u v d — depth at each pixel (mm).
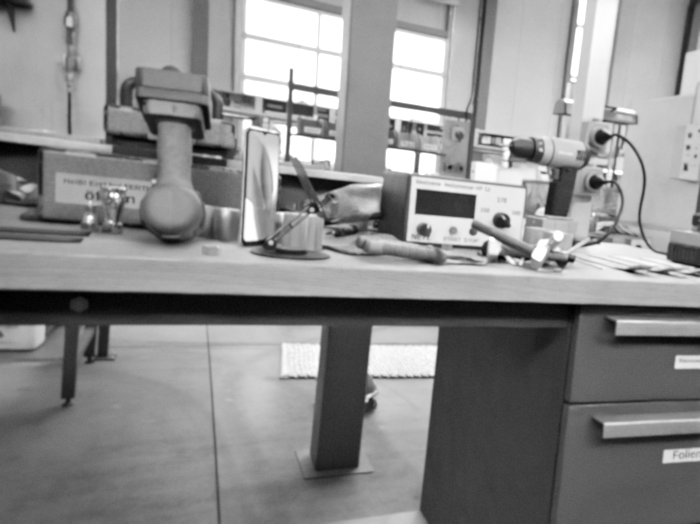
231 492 2033
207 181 1040
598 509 1112
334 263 871
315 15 13620
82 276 742
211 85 13223
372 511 1988
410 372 3345
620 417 1089
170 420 2528
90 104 3015
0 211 1043
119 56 12597
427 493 1633
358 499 2051
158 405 2664
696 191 3557
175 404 2688
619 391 1096
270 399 2829
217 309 851
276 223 1017
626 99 17051
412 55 14502
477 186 1240
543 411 1128
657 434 1097
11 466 2105
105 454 2220
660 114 3869
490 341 1341
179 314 835
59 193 970
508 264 1073
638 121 4056
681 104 3709
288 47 13492
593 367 1068
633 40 16877
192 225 866
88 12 2971
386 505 2030
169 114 873
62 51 2955
